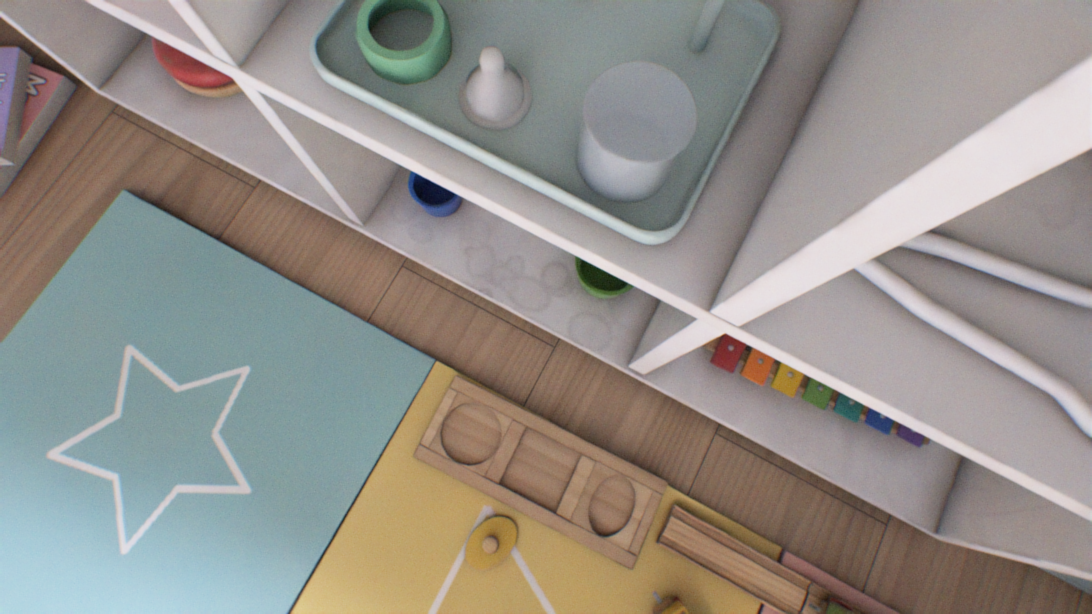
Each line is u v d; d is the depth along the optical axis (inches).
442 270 23.95
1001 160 5.41
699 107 13.83
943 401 12.62
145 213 25.34
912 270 13.28
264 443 23.34
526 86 13.82
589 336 23.52
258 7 13.51
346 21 14.00
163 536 22.46
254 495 22.89
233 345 24.17
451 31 14.09
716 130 13.69
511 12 14.26
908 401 12.60
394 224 24.34
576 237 13.21
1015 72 5.18
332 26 13.75
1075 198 13.80
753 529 23.47
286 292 24.75
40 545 22.28
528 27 14.18
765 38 14.25
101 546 22.33
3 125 24.87
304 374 23.99
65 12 22.62
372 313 24.97
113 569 22.16
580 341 23.46
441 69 13.84
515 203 13.35
